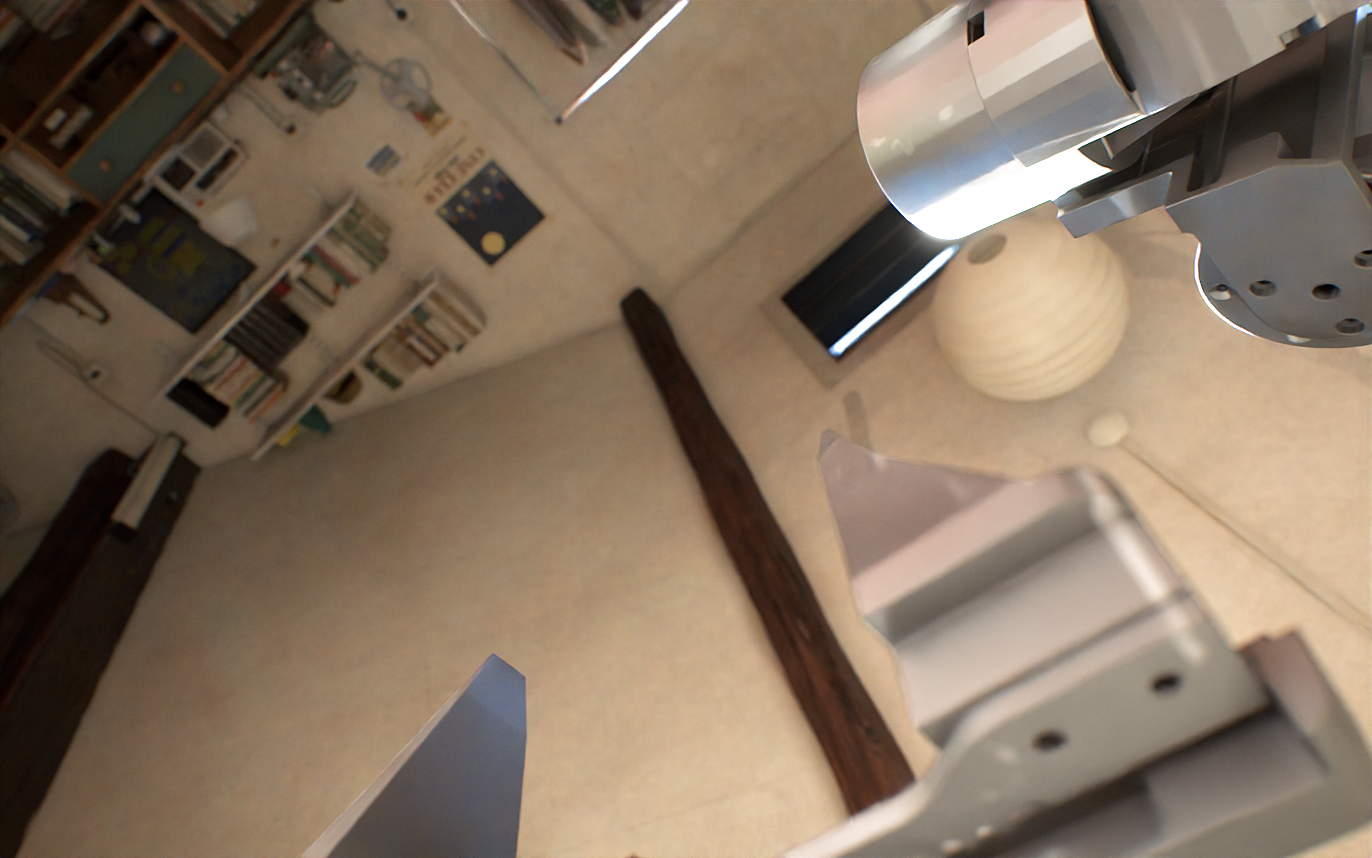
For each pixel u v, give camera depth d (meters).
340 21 3.380
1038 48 0.222
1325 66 0.223
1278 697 0.082
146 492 3.553
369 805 0.161
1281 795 0.083
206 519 3.635
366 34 3.417
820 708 1.918
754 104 3.825
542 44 3.555
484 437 3.568
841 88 3.867
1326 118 0.212
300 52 3.220
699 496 2.846
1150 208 0.247
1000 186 0.253
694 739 2.065
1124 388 2.095
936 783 0.092
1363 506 1.582
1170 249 2.272
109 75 3.293
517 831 0.183
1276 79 0.238
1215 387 1.934
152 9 2.934
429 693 2.432
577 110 3.694
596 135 3.754
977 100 0.239
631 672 2.294
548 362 3.989
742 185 3.973
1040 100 0.226
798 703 2.069
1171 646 0.082
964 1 0.248
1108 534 0.091
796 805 1.853
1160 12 0.202
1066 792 0.092
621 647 2.379
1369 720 1.382
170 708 2.683
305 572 3.104
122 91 3.323
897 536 0.105
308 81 3.228
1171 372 2.035
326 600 2.929
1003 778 0.091
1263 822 0.085
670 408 3.183
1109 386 2.129
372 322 3.920
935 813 0.094
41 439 3.861
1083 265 1.696
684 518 2.772
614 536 2.793
